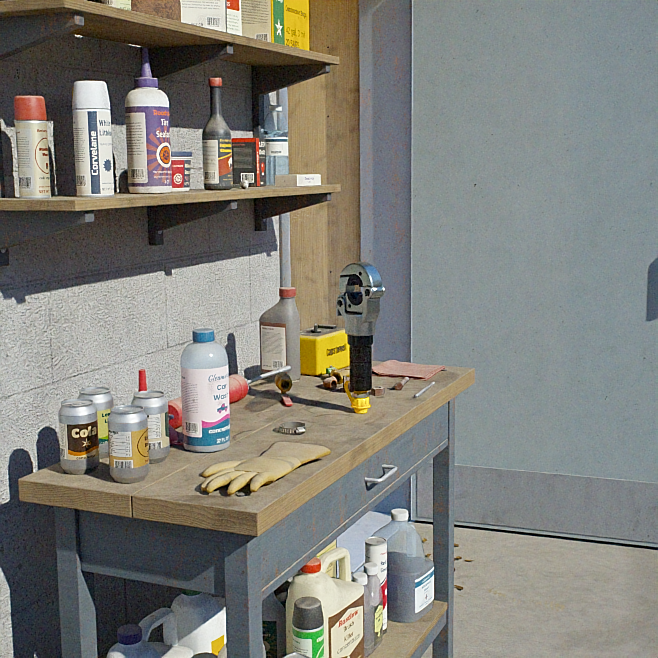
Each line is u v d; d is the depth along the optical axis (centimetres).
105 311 214.0
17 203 173.0
